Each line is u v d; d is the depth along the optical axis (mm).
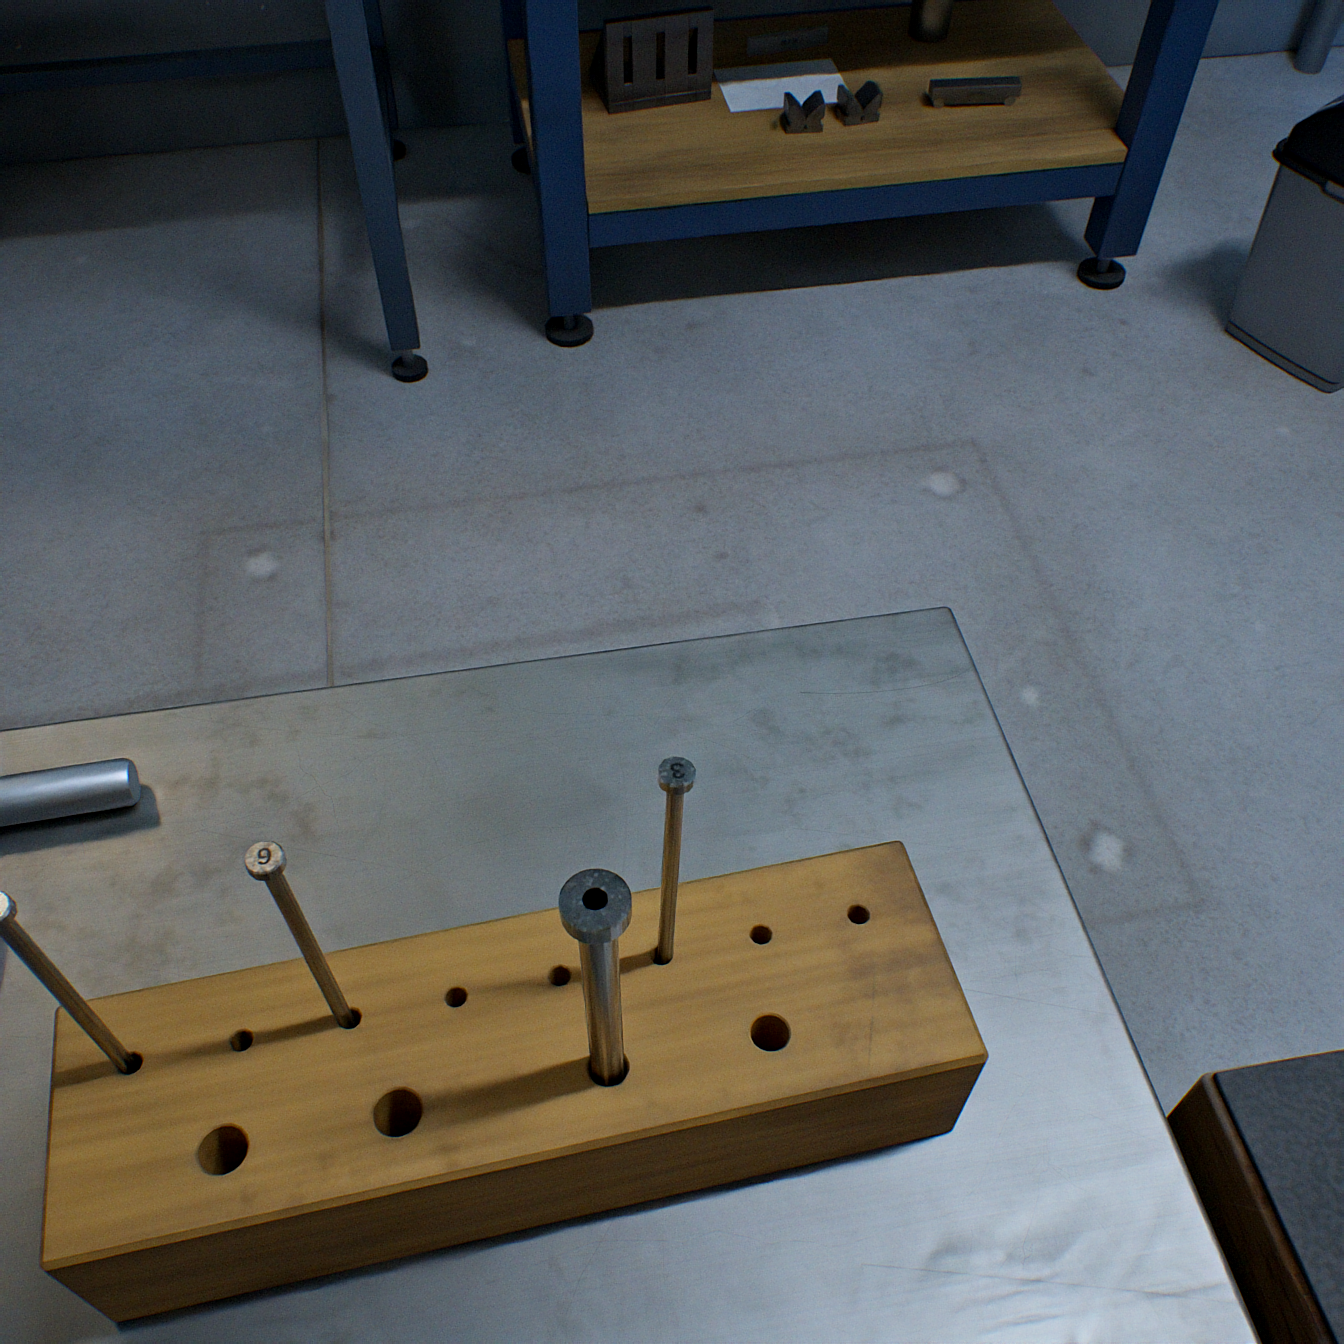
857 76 1896
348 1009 315
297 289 1949
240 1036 320
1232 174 2134
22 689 1474
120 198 2106
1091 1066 363
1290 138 1646
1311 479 1679
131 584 1574
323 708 443
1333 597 1551
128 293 1944
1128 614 1536
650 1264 331
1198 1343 319
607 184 1718
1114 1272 329
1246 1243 352
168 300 1933
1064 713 1445
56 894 398
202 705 444
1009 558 1594
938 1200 340
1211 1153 365
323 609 1547
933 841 409
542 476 1690
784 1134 322
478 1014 320
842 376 1814
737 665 453
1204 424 1747
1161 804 1370
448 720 439
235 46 2079
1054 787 1384
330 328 1888
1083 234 2029
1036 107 1838
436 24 2104
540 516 1644
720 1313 324
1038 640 1511
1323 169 1623
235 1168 322
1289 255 1721
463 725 438
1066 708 1449
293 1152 299
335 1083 309
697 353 1848
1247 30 2346
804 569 1584
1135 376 1811
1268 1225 340
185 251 2012
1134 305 1913
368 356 1847
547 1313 324
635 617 1537
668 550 1605
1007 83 1820
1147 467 1695
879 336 1870
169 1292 313
